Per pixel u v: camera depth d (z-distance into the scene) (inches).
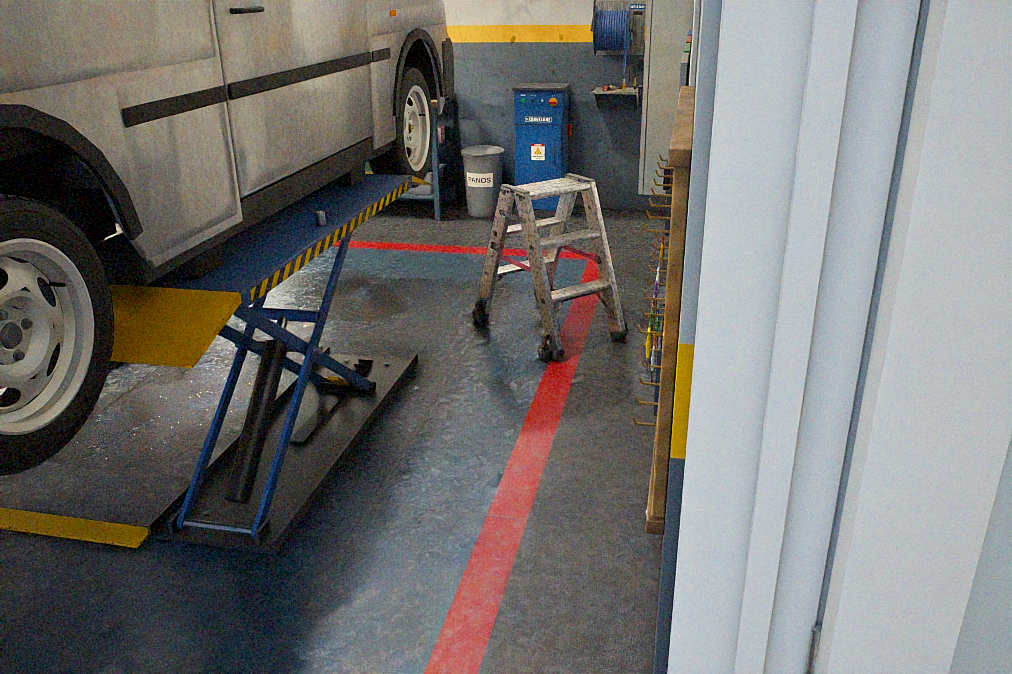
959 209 23.14
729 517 30.58
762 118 24.94
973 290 23.94
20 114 64.65
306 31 111.87
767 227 26.17
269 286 95.99
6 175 76.91
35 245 69.08
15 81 64.42
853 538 27.84
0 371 67.16
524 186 158.59
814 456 28.89
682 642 33.30
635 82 237.27
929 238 23.59
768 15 23.82
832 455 28.73
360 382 140.12
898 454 26.36
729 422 29.08
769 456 28.74
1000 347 24.44
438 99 174.68
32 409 71.91
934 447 26.04
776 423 28.20
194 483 110.41
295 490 116.86
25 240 67.81
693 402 29.08
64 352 75.59
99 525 109.88
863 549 27.93
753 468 29.58
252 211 103.01
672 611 34.09
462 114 255.93
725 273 27.04
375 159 156.29
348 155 130.85
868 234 25.59
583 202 164.33
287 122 108.50
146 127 80.40
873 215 25.34
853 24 23.02
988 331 24.32
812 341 27.30
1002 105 21.92
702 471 30.07
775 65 24.29
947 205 23.16
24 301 69.81
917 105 23.25
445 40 174.85
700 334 28.04
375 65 137.14
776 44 24.07
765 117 24.91
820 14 23.10
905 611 28.59
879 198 25.11
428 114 169.75
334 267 124.78
